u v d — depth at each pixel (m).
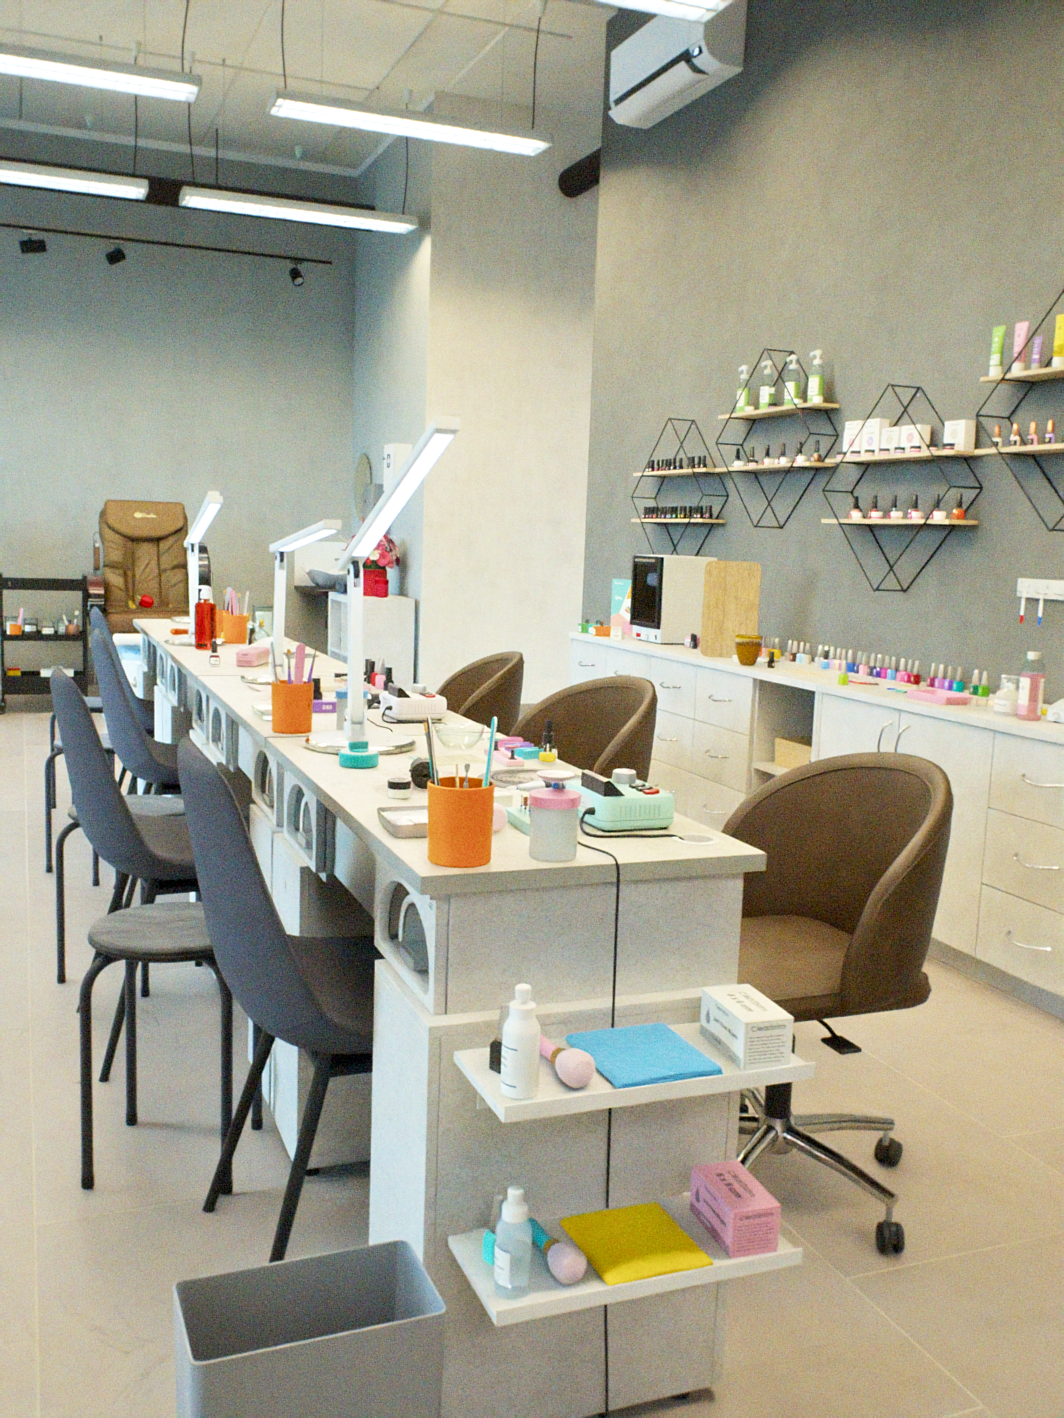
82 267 8.988
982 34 4.097
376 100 8.036
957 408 4.237
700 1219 1.630
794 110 5.089
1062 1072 2.989
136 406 9.249
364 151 9.126
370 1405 1.400
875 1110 2.749
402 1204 1.680
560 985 1.648
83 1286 2.013
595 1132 1.666
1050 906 3.288
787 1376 1.857
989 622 4.114
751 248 5.404
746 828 2.535
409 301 8.368
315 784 2.066
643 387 6.359
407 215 8.376
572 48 7.065
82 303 9.021
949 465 4.278
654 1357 1.752
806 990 2.134
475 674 4.632
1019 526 3.983
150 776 3.799
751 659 4.729
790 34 5.106
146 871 2.750
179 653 4.039
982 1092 2.861
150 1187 2.320
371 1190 1.832
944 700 3.754
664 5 4.768
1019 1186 2.442
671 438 6.096
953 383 4.253
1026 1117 2.742
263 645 4.159
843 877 2.487
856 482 4.742
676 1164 1.720
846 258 4.788
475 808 1.557
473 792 1.552
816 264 4.968
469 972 1.598
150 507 8.726
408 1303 1.548
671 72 5.578
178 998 3.249
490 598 8.404
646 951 1.688
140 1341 1.883
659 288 6.183
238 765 3.209
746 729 4.657
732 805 4.758
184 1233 2.174
